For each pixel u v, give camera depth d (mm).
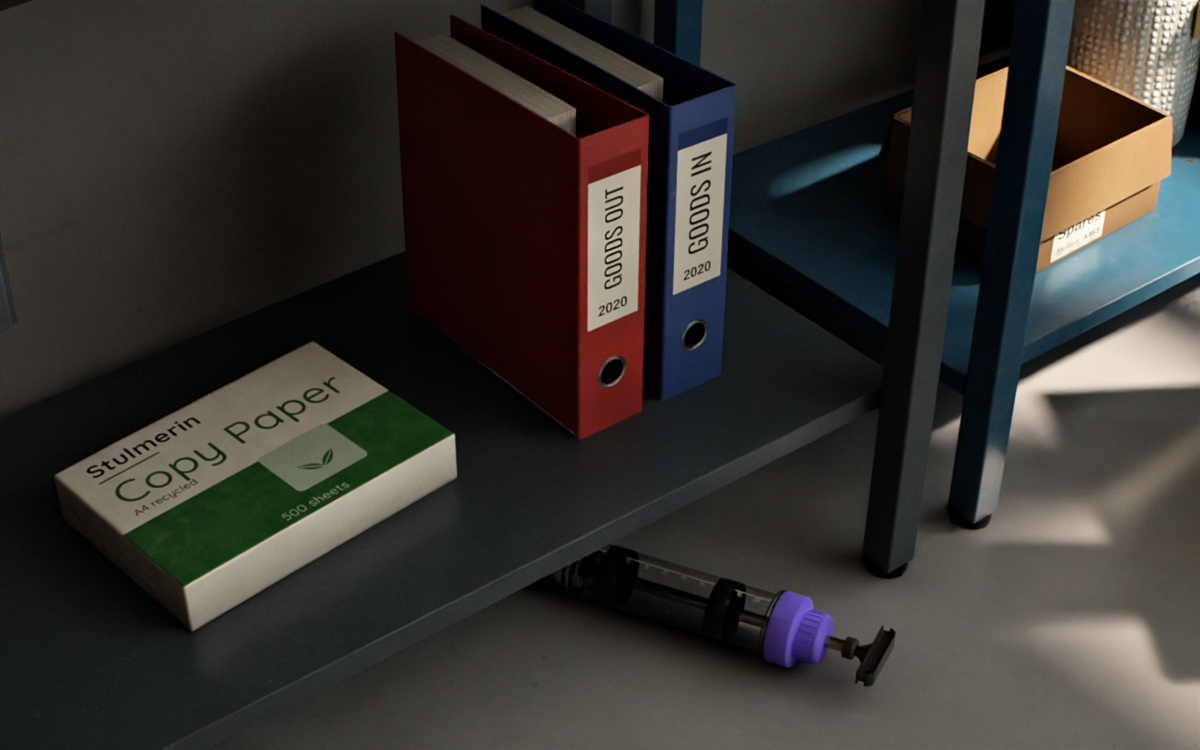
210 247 1907
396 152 2001
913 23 2437
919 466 1896
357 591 1619
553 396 1787
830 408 1832
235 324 1924
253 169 1889
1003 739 1809
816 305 2370
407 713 1819
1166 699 1853
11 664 1540
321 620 1591
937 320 1779
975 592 1968
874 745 1800
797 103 2377
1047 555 2016
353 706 1824
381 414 1724
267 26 1802
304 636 1575
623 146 1613
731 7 2206
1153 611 1951
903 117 2120
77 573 1628
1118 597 1967
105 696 1515
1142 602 1962
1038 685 1865
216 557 1570
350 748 1782
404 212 1868
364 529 1676
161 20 1717
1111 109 2208
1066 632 1925
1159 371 2285
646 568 1892
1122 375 2276
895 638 1913
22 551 1649
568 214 1635
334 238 2010
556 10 1806
